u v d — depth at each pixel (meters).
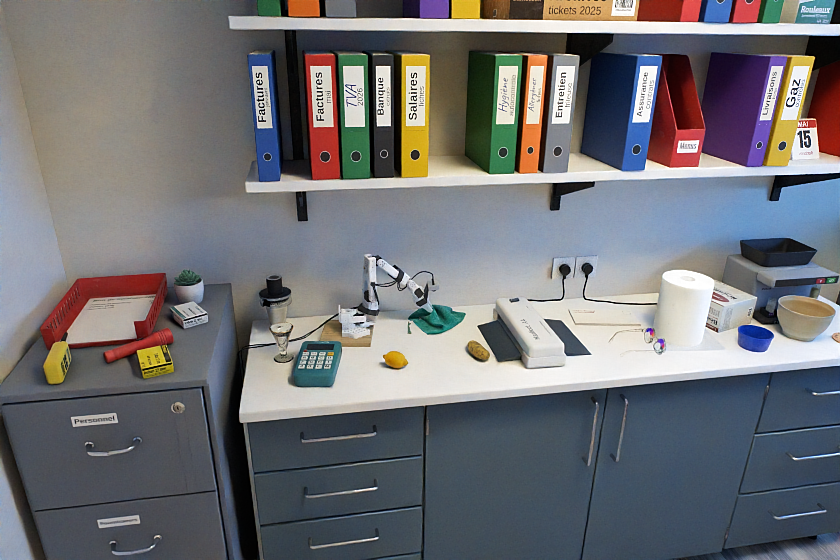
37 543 1.614
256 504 1.766
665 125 1.835
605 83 1.834
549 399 1.782
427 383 1.712
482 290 2.195
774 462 2.063
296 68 1.781
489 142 1.691
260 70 1.501
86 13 1.646
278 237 1.983
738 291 2.084
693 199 2.206
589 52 1.781
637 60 1.657
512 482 1.882
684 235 2.258
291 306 2.085
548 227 2.145
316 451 1.707
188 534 1.628
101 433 1.465
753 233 2.310
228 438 1.743
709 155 2.012
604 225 2.182
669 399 1.865
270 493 1.735
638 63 1.660
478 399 1.689
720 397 1.900
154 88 1.747
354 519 1.828
